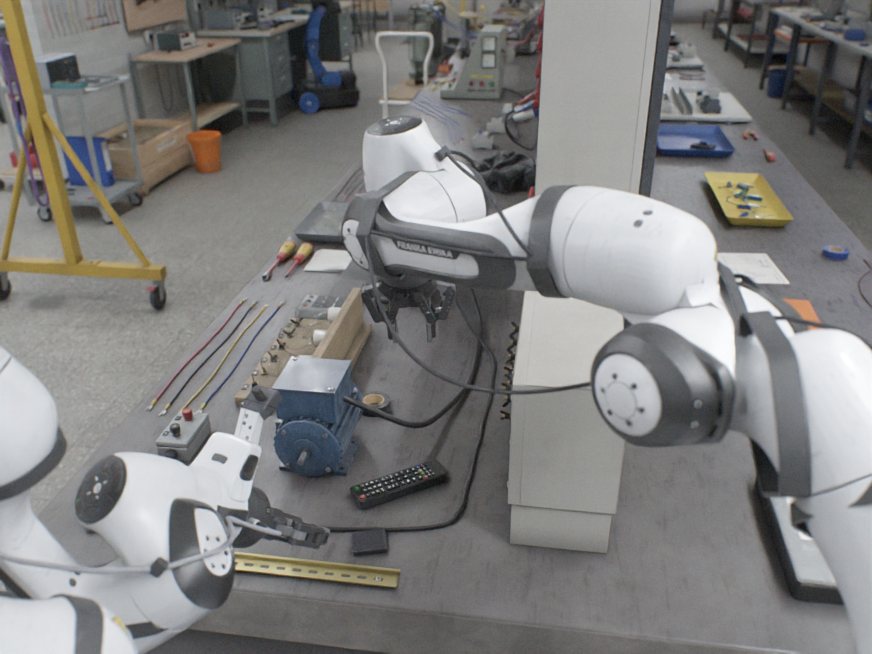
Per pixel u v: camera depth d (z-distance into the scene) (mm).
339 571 1164
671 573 1155
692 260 652
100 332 3693
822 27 6712
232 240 4749
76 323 3779
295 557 1192
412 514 1276
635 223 668
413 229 813
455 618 1093
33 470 661
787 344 581
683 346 605
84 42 5535
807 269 2148
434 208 883
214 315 3841
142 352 3516
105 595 739
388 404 1535
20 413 645
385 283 1095
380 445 1445
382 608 1107
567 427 1092
